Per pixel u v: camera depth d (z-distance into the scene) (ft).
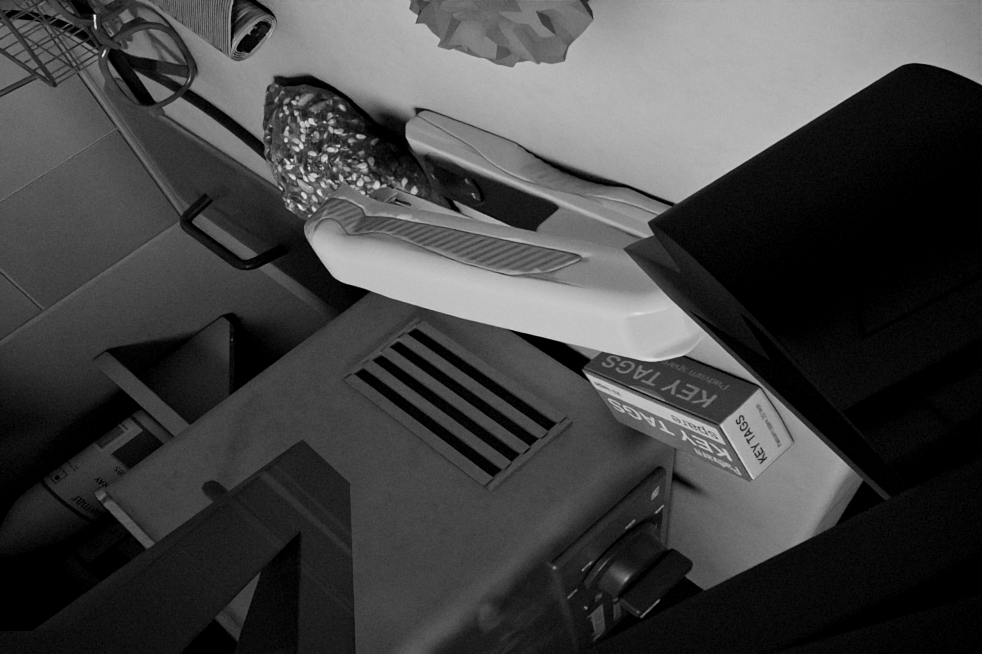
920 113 0.199
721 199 0.213
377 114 1.429
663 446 1.482
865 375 0.167
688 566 1.566
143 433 3.160
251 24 1.386
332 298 2.401
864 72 0.729
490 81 1.126
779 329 0.199
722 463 1.295
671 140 0.967
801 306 0.198
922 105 0.200
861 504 5.742
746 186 0.211
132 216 2.983
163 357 3.565
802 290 0.198
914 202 0.193
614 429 1.491
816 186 0.202
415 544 1.432
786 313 0.199
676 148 0.972
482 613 1.384
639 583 1.560
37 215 2.746
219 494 1.437
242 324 3.752
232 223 2.542
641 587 1.556
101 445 3.143
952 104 0.196
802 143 0.211
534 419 1.519
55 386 3.287
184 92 1.859
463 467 1.480
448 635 1.366
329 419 1.576
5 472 3.398
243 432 1.586
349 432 1.557
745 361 0.357
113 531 3.497
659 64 0.889
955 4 0.633
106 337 3.299
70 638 0.312
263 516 0.424
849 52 0.724
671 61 0.874
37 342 3.104
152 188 2.964
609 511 1.457
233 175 2.190
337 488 0.480
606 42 0.919
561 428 1.493
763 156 0.217
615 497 1.457
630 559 1.545
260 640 0.400
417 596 1.387
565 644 1.924
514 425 1.518
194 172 2.390
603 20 0.896
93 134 2.695
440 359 1.597
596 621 1.907
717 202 0.213
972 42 0.645
